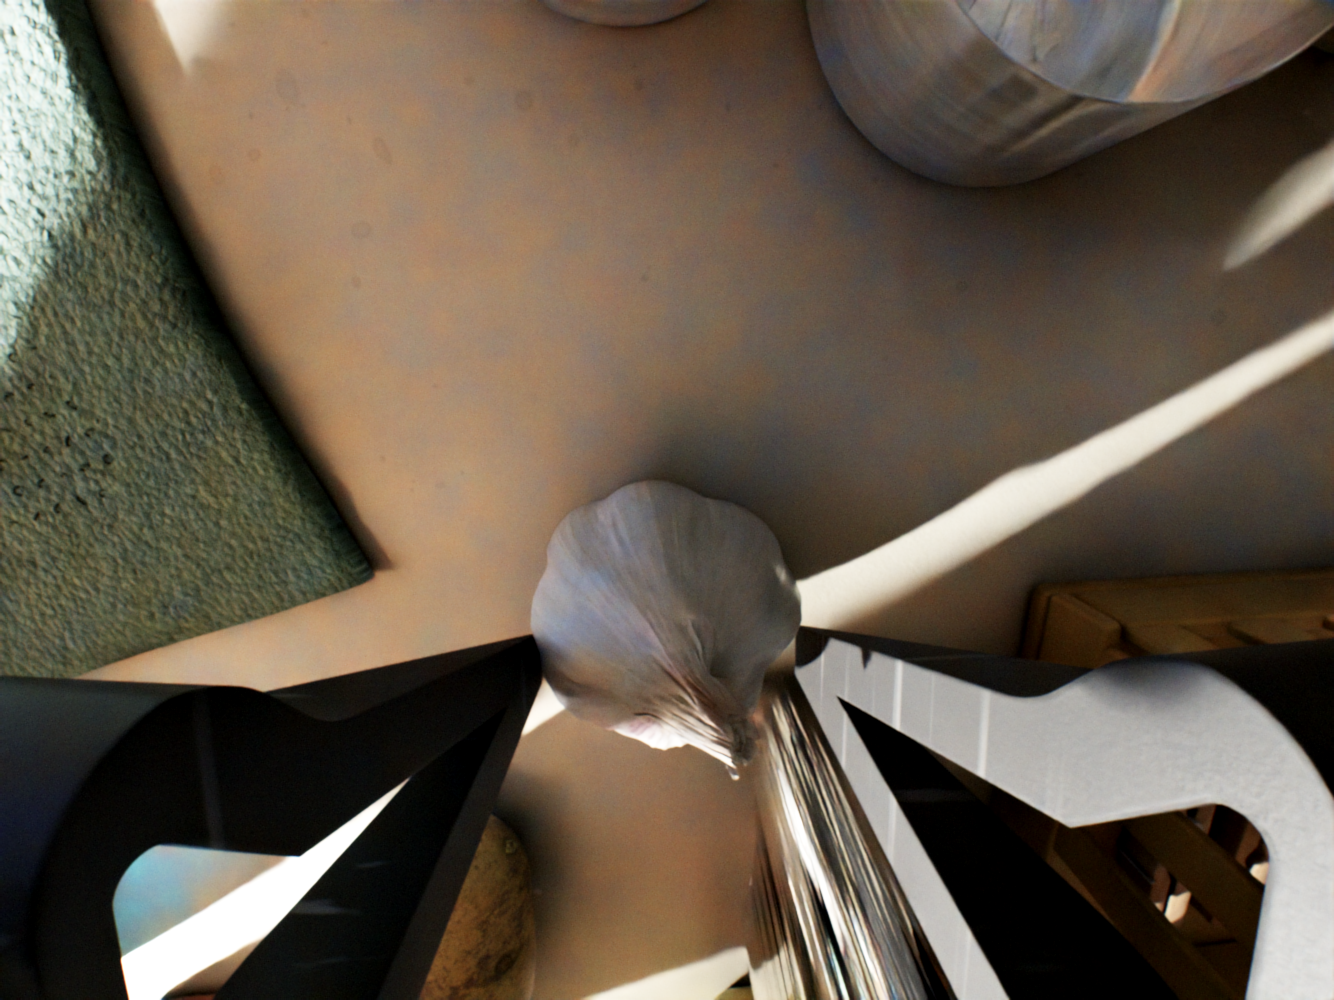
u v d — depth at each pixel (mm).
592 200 94
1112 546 115
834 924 68
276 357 101
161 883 142
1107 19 84
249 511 104
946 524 113
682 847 139
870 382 104
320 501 105
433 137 90
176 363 95
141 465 102
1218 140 91
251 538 106
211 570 108
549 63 87
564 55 87
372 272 97
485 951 112
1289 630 92
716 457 108
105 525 105
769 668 123
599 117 90
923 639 121
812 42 87
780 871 82
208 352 94
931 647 72
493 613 118
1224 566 116
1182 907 126
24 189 87
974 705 51
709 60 87
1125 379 104
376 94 88
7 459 102
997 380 104
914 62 67
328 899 56
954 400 105
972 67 62
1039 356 102
